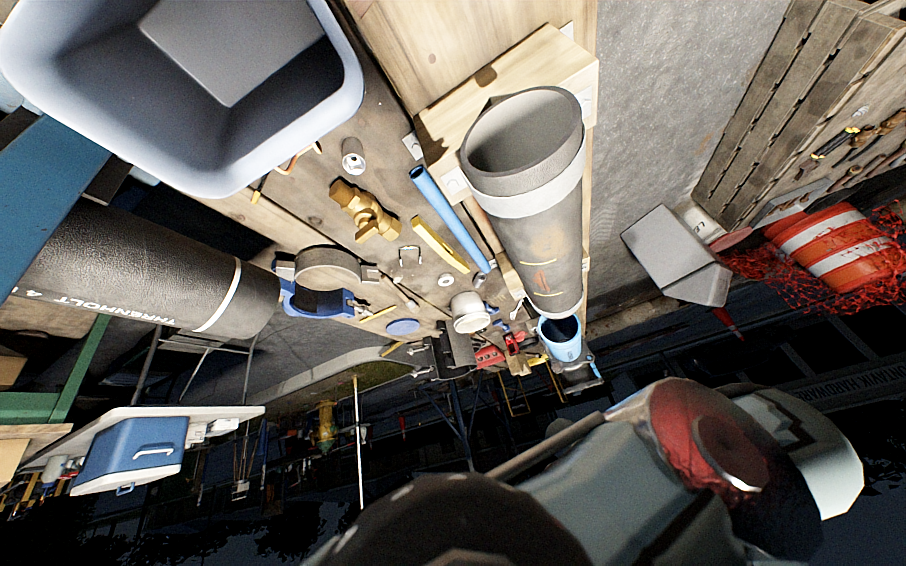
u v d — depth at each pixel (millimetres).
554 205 268
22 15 133
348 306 640
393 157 395
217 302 332
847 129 1090
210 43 246
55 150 193
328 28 174
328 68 232
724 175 1620
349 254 532
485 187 254
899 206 3042
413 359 3488
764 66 1170
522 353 1719
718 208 1776
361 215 408
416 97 334
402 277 676
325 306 624
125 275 262
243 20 239
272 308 390
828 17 910
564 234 320
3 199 162
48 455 1404
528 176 227
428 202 486
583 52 252
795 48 1044
